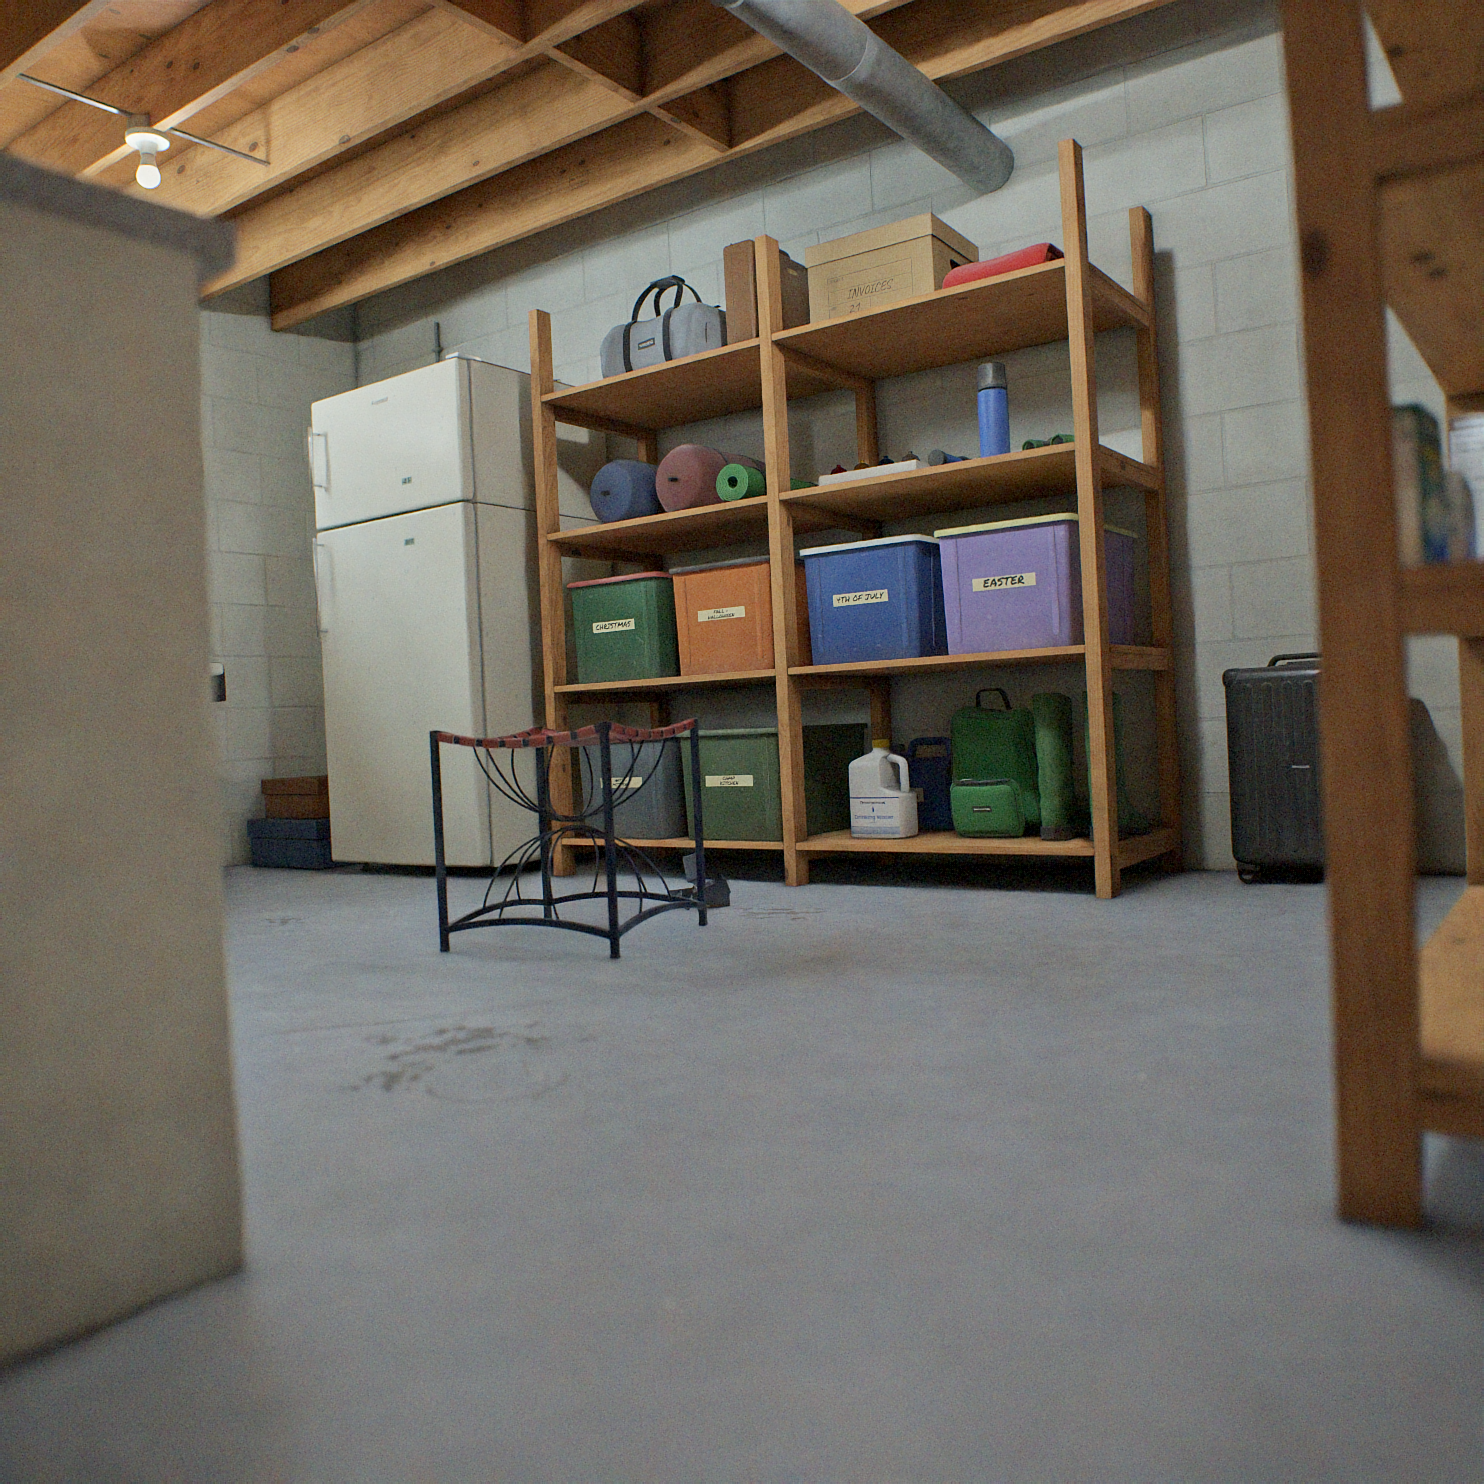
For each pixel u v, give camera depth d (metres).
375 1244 1.106
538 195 4.160
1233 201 3.274
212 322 4.845
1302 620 3.215
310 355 5.210
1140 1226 1.066
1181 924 2.549
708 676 3.614
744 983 2.182
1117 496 3.488
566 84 3.529
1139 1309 0.916
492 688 4.027
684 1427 0.790
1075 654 3.034
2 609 0.925
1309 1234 1.028
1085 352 2.935
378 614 4.206
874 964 2.296
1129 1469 0.718
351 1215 1.178
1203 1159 1.217
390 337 5.268
